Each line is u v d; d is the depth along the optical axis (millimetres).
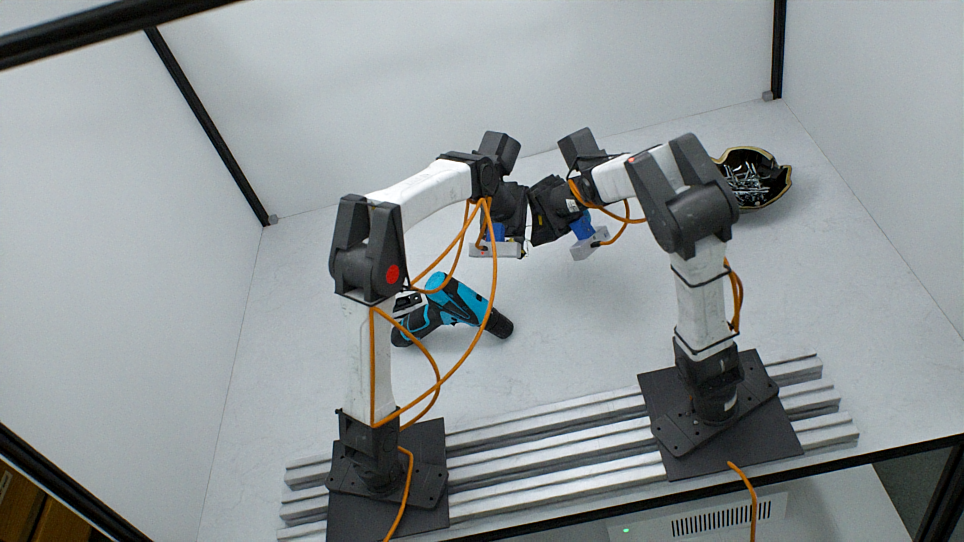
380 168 1726
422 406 1284
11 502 1467
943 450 1829
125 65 1324
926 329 1156
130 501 1054
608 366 1251
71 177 1095
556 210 1203
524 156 1742
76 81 1163
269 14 1443
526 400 1241
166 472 1158
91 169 1149
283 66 1522
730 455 1035
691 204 831
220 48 1482
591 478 1074
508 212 1244
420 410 1278
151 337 1206
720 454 1039
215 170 1598
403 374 1347
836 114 1399
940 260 1141
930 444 1038
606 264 1426
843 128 1382
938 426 1039
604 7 1501
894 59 1136
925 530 1329
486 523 1096
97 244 1120
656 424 1087
